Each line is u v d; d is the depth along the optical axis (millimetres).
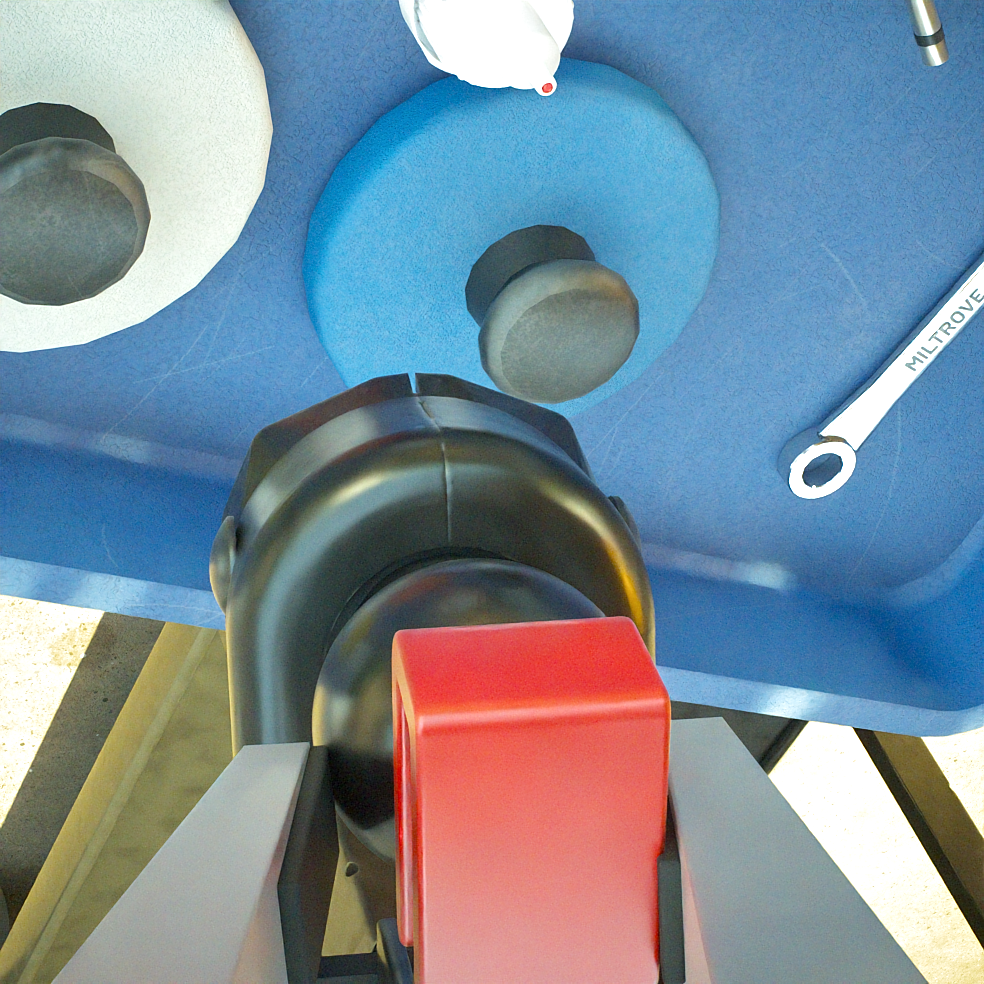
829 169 559
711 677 603
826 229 573
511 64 400
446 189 497
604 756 175
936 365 623
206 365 537
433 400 257
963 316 603
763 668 620
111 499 530
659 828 178
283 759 204
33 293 444
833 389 615
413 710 172
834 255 580
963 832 1523
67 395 529
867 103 548
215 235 486
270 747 208
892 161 564
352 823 210
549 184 504
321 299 510
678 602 627
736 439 617
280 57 484
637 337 512
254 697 238
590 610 212
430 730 171
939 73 548
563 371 505
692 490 625
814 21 525
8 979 1640
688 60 521
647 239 525
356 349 522
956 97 556
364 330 518
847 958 149
